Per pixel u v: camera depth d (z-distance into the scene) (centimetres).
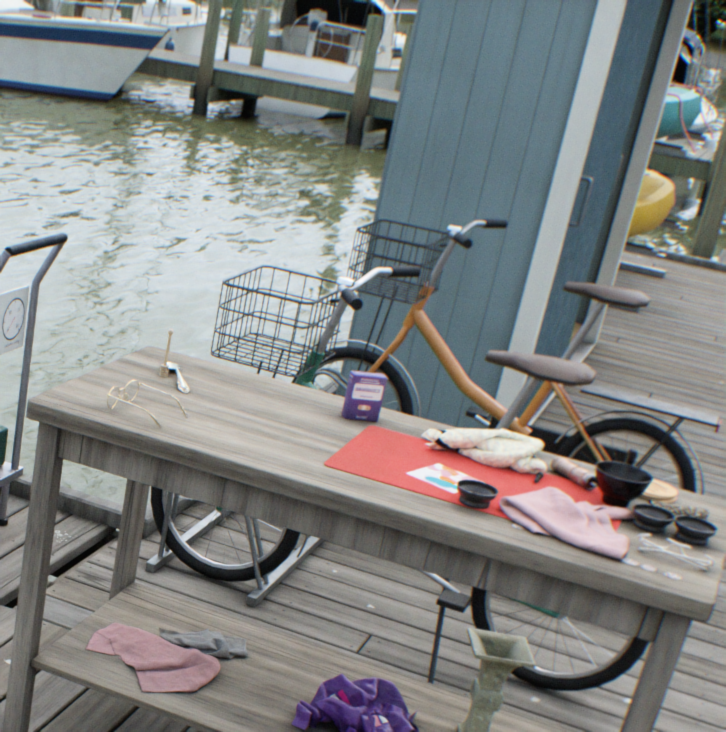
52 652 318.5
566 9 496.4
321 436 290.1
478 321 549.9
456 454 290.1
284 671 324.3
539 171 519.9
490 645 300.2
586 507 265.9
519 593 254.5
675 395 699.9
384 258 506.6
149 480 284.1
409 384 572.1
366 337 574.1
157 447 276.1
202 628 339.3
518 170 523.4
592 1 491.4
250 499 274.5
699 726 376.1
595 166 556.5
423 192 543.2
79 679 309.6
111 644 324.2
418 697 320.9
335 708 299.1
